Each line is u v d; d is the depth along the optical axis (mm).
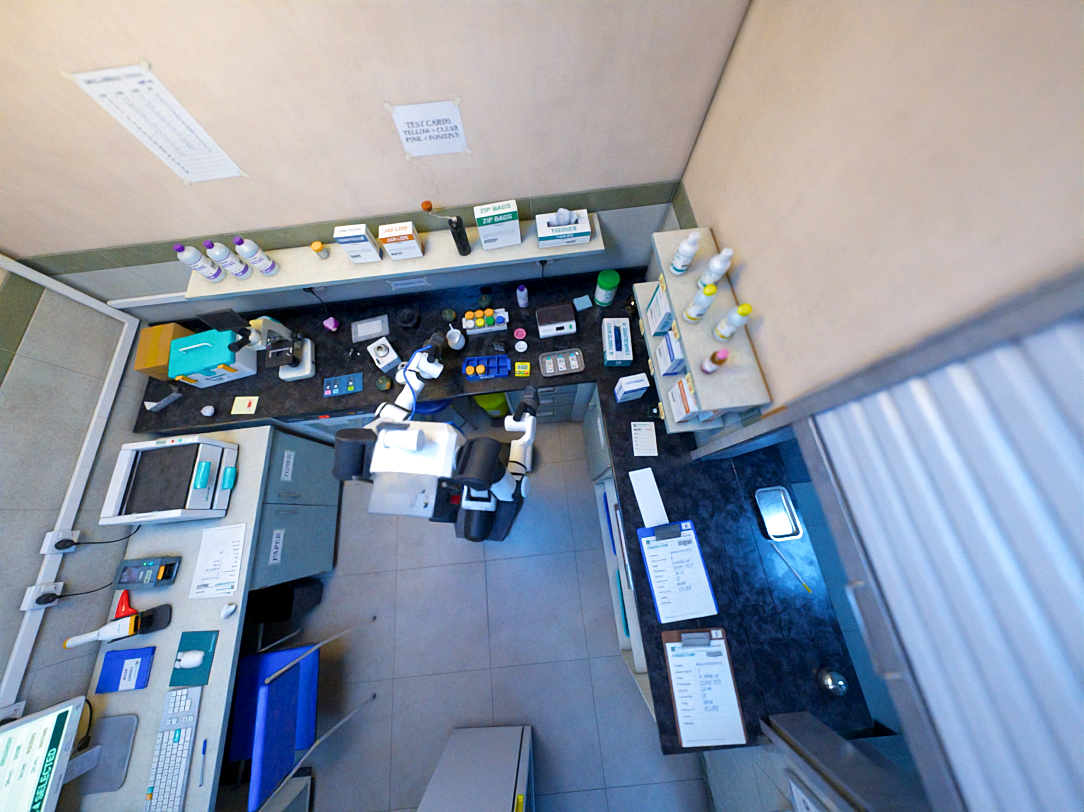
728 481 1380
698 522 1336
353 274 1375
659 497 1369
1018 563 470
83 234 1287
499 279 1762
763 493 1355
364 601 2151
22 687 1250
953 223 515
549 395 1884
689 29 907
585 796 1800
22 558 1284
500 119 1064
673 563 1289
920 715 610
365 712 1963
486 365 1664
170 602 1512
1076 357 393
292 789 1732
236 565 1548
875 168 617
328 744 1922
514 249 1379
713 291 919
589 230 1317
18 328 1339
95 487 1514
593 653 2005
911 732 630
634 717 1899
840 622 1999
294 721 1447
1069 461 409
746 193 967
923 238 556
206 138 1029
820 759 923
